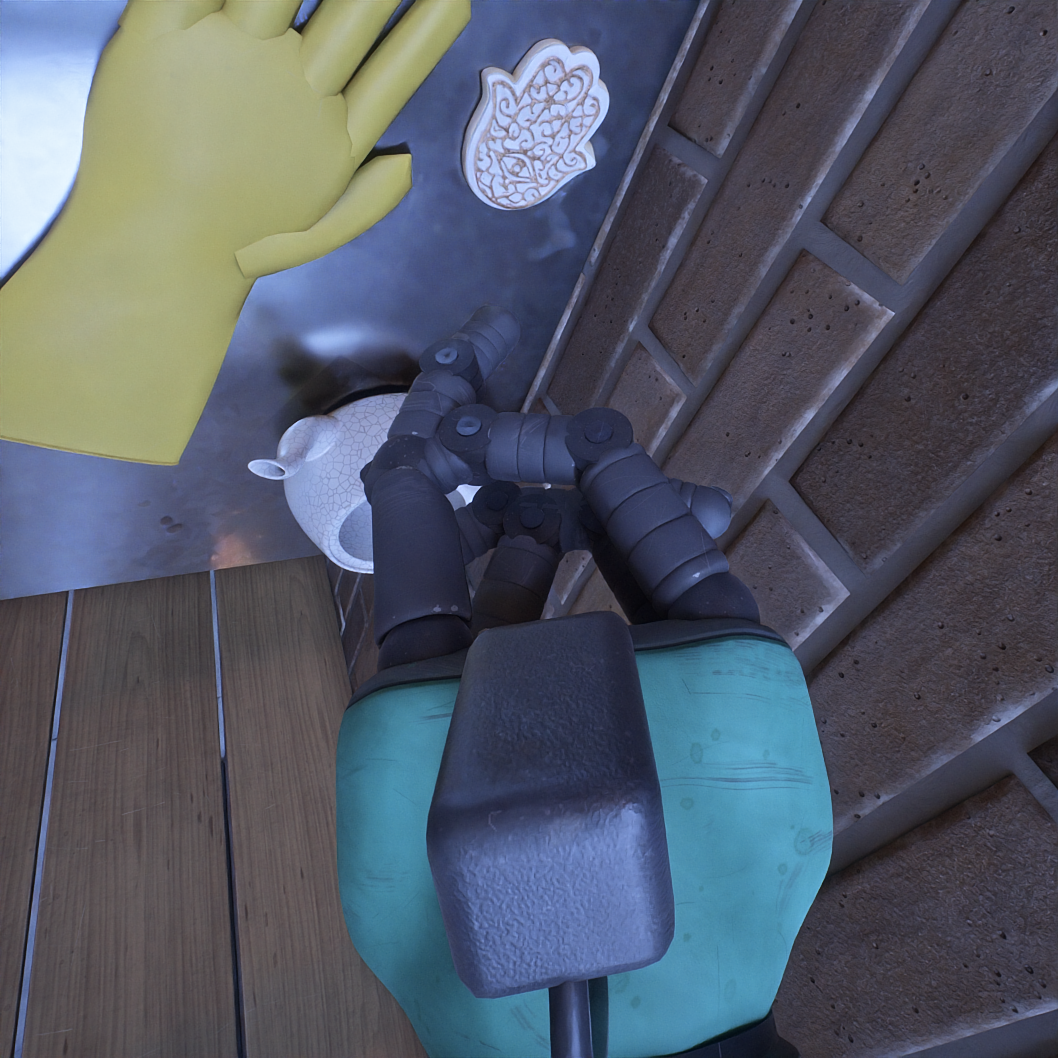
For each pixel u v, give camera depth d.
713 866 0.088
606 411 0.150
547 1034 0.077
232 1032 0.558
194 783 0.689
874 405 0.248
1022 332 0.207
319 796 0.728
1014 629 0.206
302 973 0.606
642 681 0.101
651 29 0.323
